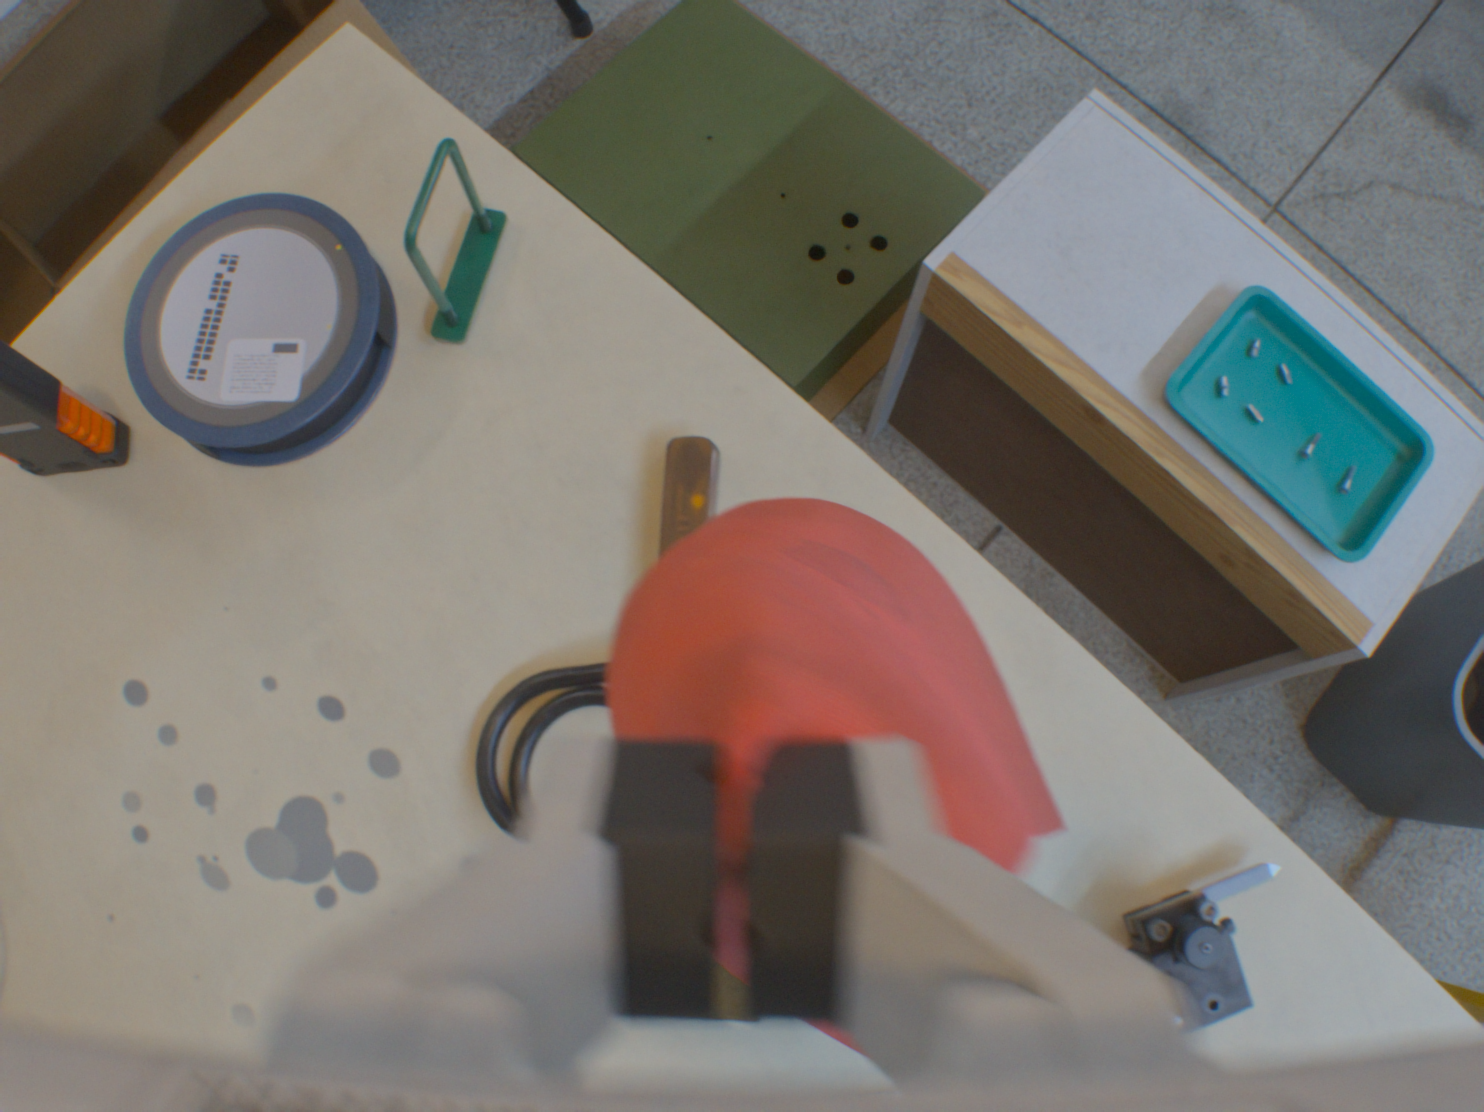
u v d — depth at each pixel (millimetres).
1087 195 957
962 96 1492
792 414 590
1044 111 1486
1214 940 479
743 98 1357
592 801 84
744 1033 529
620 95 1361
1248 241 947
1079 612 1347
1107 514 1120
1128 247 947
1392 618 877
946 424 1255
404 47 1527
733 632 112
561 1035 79
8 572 582
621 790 86
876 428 1354
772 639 107
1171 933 504
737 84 1361
